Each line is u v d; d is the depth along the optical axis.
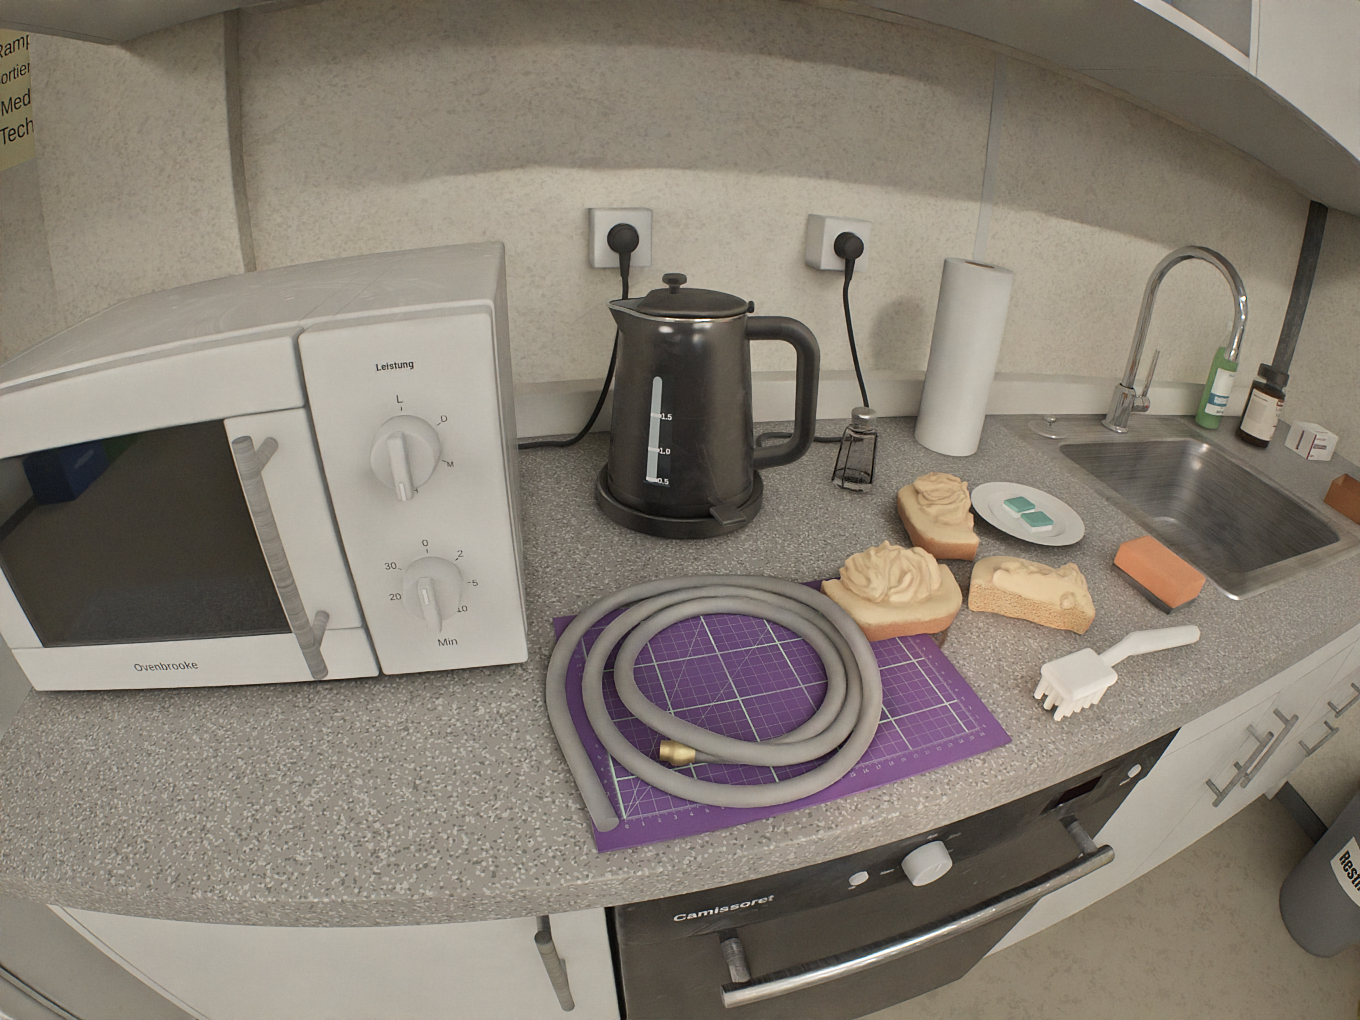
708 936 0.474
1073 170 0.832
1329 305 1.003
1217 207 0.913
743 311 0.576
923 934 0.479
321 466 0.354
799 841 0.354
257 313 0.359
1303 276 1.026
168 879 0.282
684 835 0.354
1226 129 0.697
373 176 0.659
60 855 0.270
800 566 0.602
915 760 0.400
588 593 0.558
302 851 0.321
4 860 0.249
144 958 0.387
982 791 0.385
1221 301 1.038
